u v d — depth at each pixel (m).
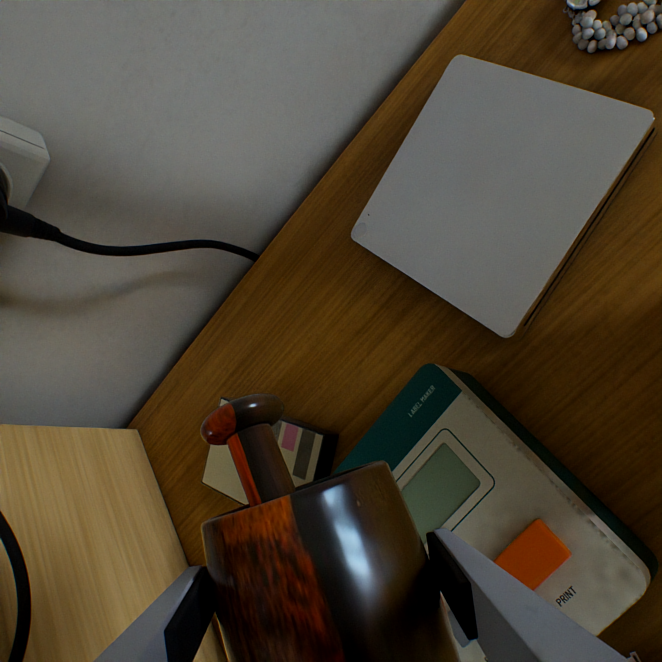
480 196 0.315
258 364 0.421
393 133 0.382
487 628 0.088
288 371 0.401
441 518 0.263
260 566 0.099
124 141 0.340
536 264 0.288
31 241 0.355
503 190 0.307
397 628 0.099
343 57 0.379
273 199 0.441
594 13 0.298
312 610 0.096
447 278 0.318
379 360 0.356
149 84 0.323
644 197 0.277
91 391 0.490
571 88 0.293
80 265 0.389
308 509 0.101
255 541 0.101
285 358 0.405
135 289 0.432
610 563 0.216
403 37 0.392
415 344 0.342
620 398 0.268
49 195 0.339
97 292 0.414
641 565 0.215
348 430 0.361
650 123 0.265
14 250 0.353
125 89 0.317
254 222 0.448
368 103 0.420
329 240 0.400
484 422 0.257
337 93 0.398
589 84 0.304
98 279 0.406
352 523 0.103
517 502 0.242
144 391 0.529
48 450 0.415
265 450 0.133
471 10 0.360
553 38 0.322
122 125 0.332
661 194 0.272
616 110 0.276
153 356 0.500
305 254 0.412
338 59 0.378
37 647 0.309
